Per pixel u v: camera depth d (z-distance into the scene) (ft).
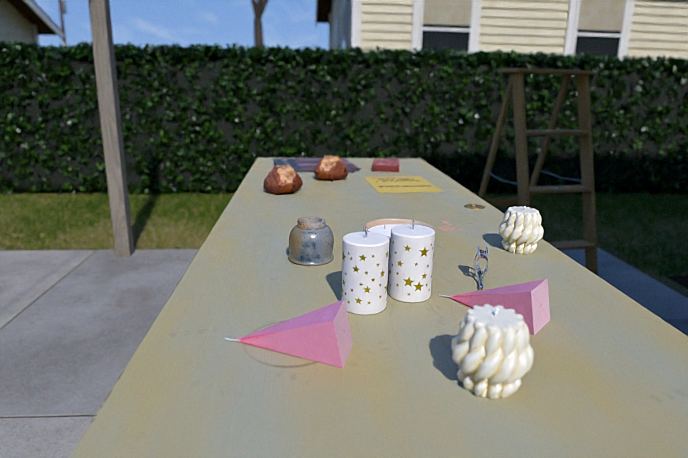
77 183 15.902
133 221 12.857
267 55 15.107
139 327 7.457
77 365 6.423
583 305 2.595
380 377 1.930
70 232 11.820
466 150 16.379
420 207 4.612
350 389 1.851
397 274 2.583
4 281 9.034
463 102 16.082
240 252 3.314
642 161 17.184
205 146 15.815
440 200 4.905
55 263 9.975
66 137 15.479
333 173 5.686
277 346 2.086
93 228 12.090
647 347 2.178
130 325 7.512
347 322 2.130
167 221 12.835
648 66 16.204
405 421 1.678
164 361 2.010
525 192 8.340
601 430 1.643
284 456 1.510
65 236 11.681
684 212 14.702
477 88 16.060
